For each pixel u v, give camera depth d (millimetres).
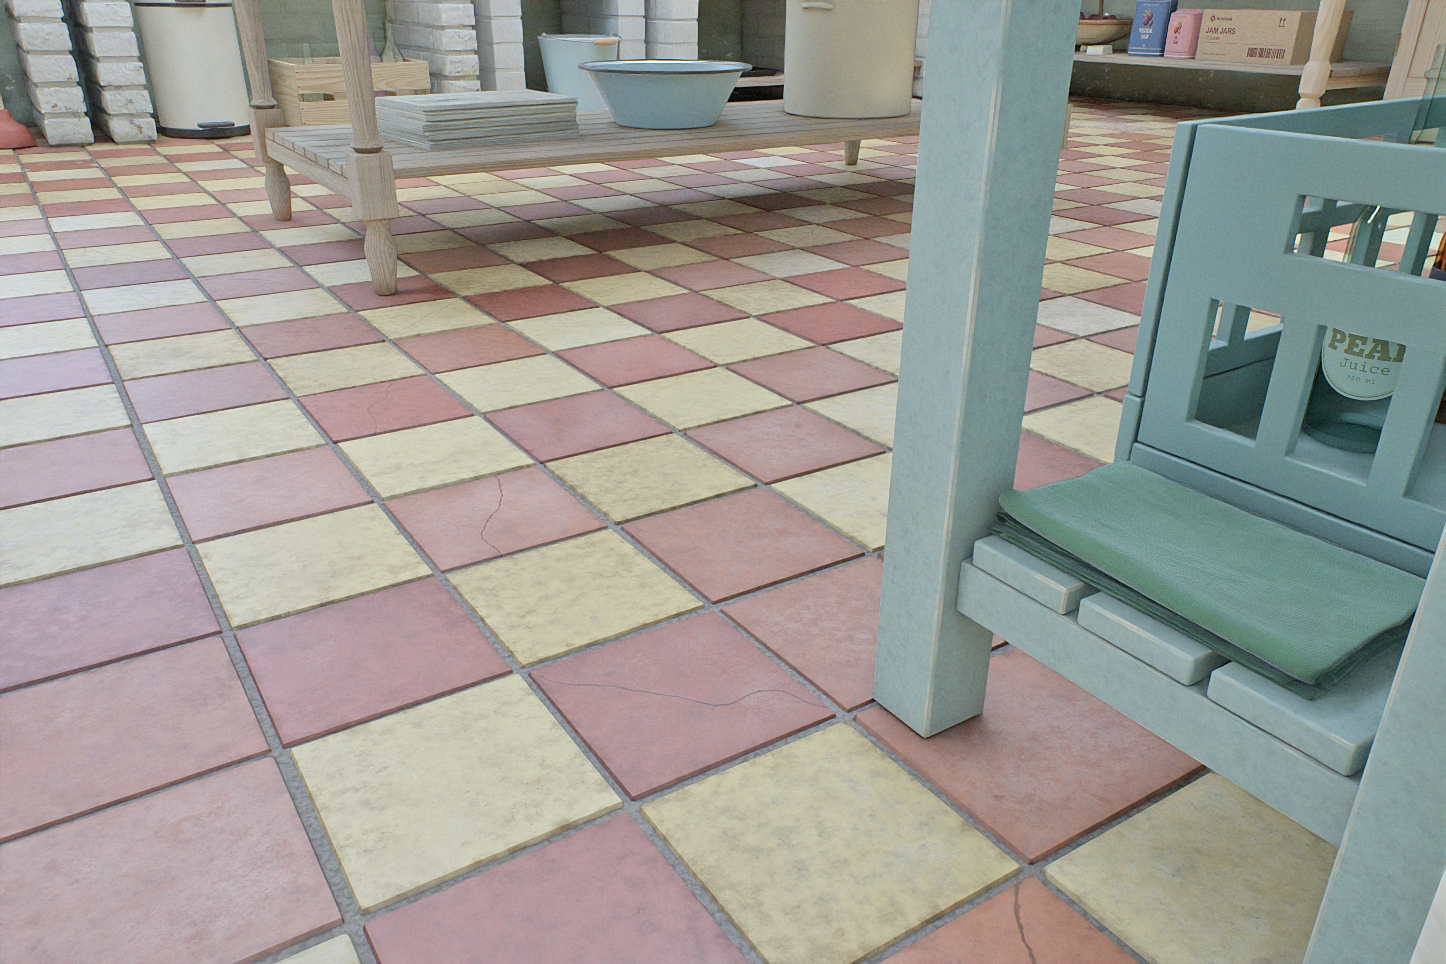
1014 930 530
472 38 3334
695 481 1003
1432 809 405
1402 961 430
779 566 858
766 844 581
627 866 566
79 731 666
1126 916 539
